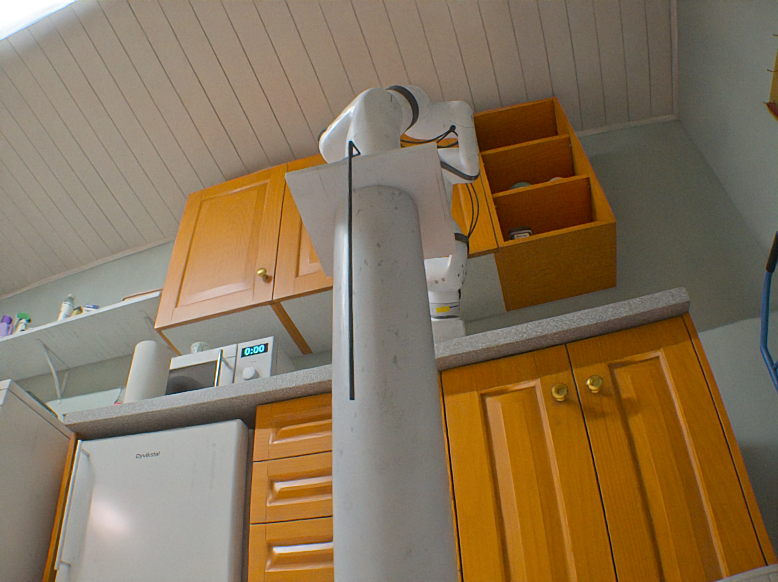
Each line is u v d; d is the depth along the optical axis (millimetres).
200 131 2403
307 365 2127
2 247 2782
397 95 1148
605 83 2311
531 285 1926
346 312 739
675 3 1985
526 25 2112
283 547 1109
